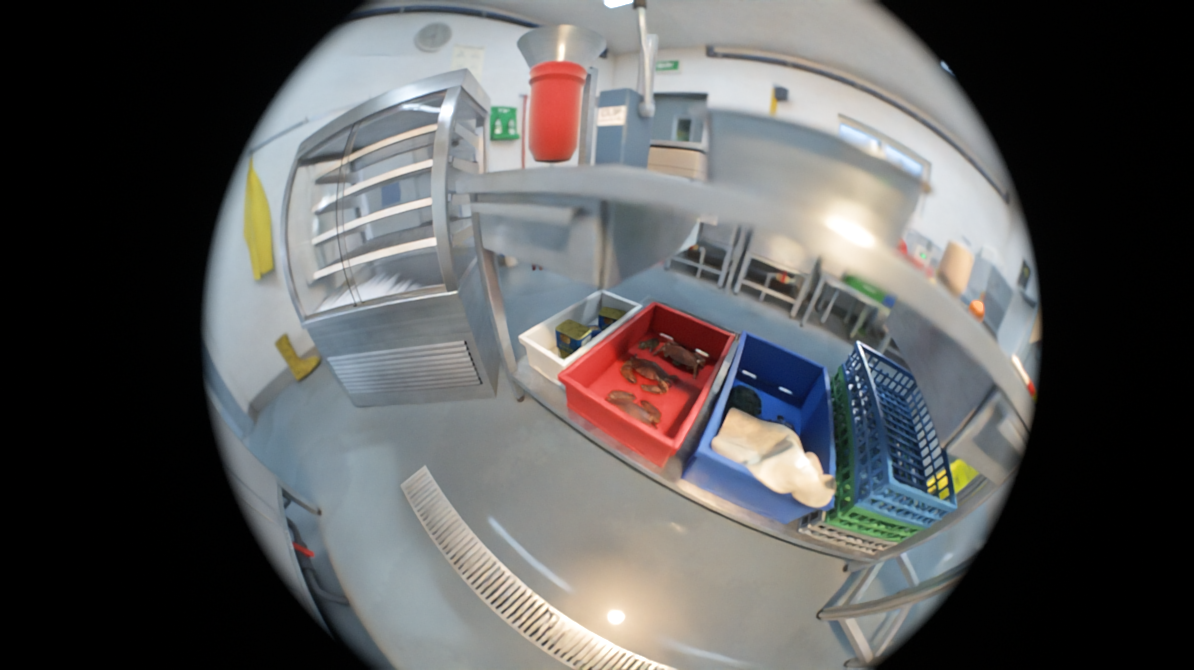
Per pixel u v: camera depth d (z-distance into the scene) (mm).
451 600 321
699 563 538
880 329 1695
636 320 989
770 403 848
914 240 1027
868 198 150
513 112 1509
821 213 199
